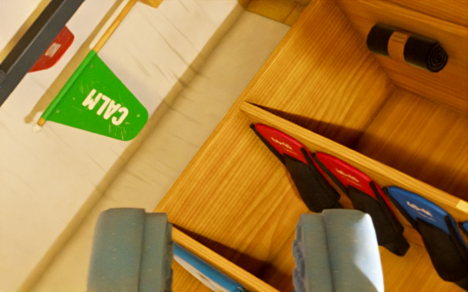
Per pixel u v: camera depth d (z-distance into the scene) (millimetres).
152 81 3473
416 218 2528
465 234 2352
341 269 161
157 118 3533
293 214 3018
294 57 2833
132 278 159
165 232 169
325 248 166
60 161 3350
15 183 3273
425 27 2630
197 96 3512
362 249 165
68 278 3377
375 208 2633
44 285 3412
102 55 3324
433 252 2526
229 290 2560
